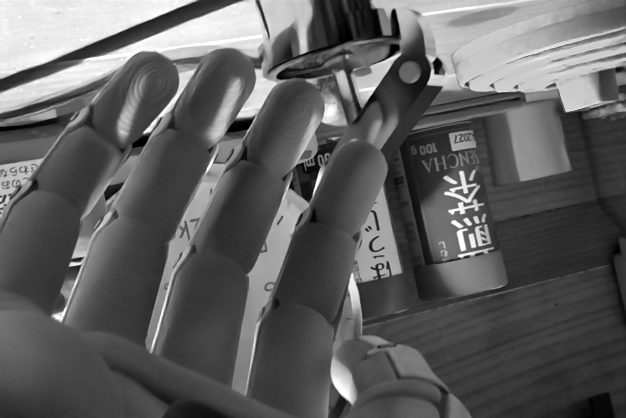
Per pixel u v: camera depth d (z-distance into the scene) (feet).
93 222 1.199
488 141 2.965
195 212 1.659
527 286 2.951
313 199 0.708
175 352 0.578
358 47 0.780
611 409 2.949
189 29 0.959
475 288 2.448
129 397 0.417
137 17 0.872
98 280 0.575
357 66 0.833
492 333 2.898
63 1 0.775
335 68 0.779
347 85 0.774
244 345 1.663
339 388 0.684
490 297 2.909
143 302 0.579
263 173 0.688
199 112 0.655
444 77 0.745
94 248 0.612
